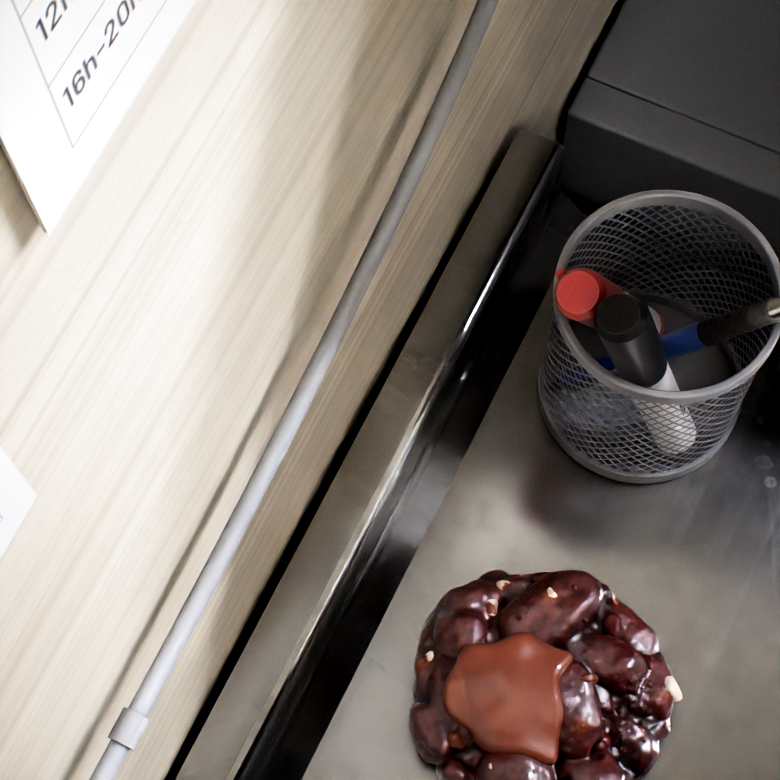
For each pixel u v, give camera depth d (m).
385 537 0.637
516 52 0.610
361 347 0.579
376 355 0.609
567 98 0.766
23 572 0.353
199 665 0.551
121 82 0.283
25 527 0.342
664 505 0.653
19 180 0.264
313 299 0.485
